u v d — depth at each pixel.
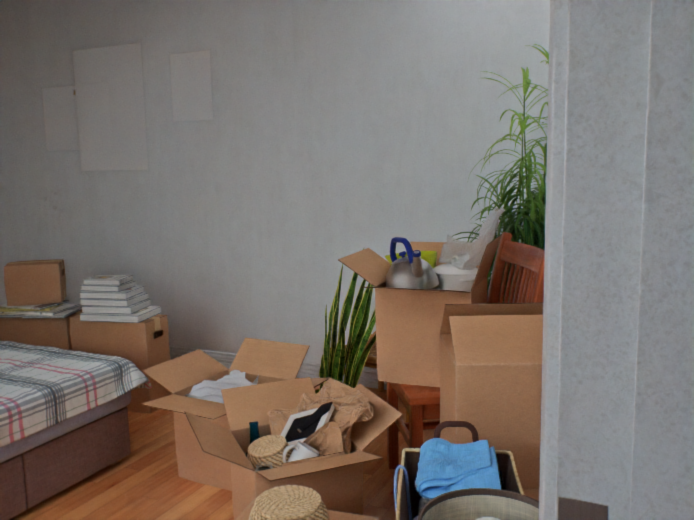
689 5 0.331
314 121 3.719
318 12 3.621
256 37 3.805
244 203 3.991
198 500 2.536
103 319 3.393
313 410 2.322
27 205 4.785
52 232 4.714
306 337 3.932
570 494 0.402
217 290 4.164
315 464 1.976
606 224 0.373
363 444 2.131
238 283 4.089
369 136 3.591
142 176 4.297
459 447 1.626
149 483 2.680
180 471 2.718
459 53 3.326
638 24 0.353
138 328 3.385
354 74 3.580
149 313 3.462
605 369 0.384
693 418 0.356
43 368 2.693
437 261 2.734
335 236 3.760
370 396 2.350
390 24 3.458
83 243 4.600
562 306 0.389
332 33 3.602
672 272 0.351
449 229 3.471
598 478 0.394
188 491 2.608
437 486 1.505
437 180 3.463
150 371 2.755
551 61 0.383
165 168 4.209
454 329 1.875
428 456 1.602
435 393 2.334
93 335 3.484
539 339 1.843
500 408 1.801
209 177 4.074
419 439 2.320
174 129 4.138
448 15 3.324
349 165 3.665
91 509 2.484
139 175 4.307
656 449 0.366
